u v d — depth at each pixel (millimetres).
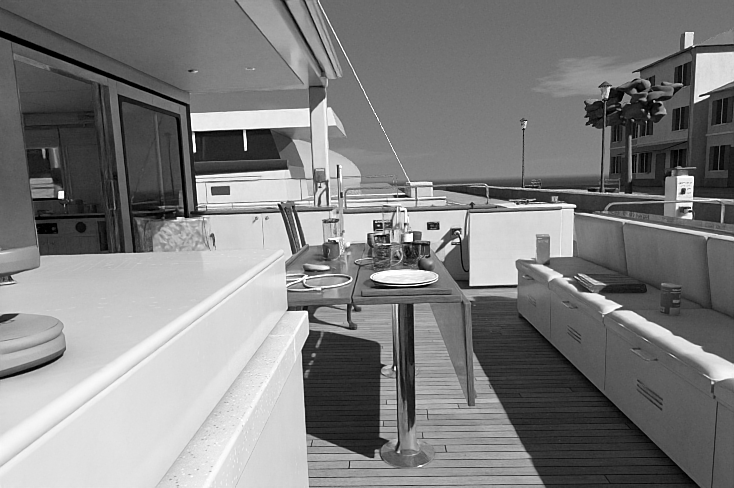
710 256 2127
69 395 233
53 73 3361
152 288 470
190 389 369
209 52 3580
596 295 2489
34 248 268
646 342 1874
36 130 5091
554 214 4620
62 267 620
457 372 1833
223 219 4763
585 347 2496
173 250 4024
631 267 2862
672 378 1740
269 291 628
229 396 453
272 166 8700
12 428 200
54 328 271
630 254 2847
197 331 386
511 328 3487
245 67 4074
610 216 3450
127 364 281
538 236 3377
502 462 1858
